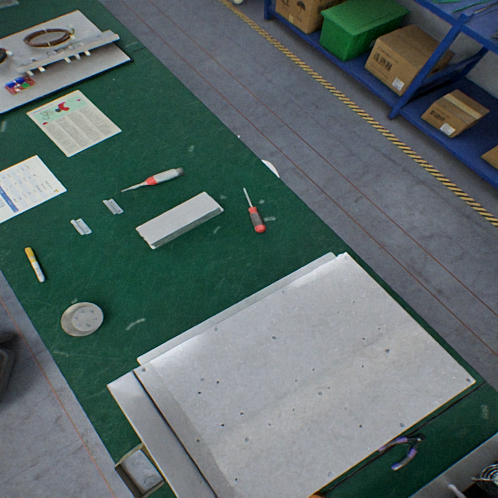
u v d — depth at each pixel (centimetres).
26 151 96.7
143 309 79.9
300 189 179.3
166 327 78.3
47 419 140.5
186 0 234.9
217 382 63.1
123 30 114.4
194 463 58.4
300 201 90.0
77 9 116.7
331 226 171.3
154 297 80.9
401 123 194.6
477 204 175.1
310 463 58.0
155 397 62.0
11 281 82.7
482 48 170.3
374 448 58.7
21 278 82.9
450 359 63.9
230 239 86.2
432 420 70.9
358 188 179.2
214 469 57.8
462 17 126.3
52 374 146.9
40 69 105.7
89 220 88.5
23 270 83.7
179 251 85.1
